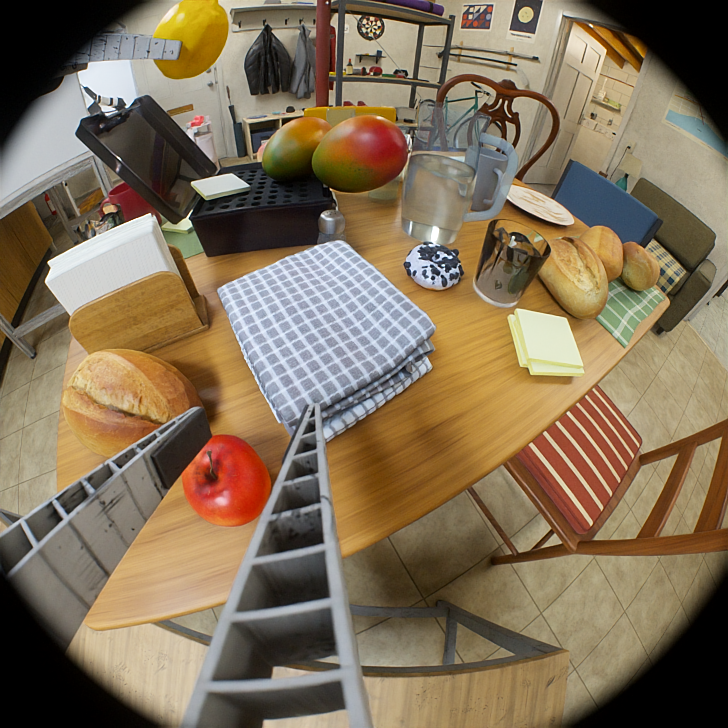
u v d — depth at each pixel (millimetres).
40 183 603
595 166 3204
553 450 503
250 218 352
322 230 317
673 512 797
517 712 170
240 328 226
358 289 257
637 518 808
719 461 262
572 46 1456
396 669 239
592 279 315
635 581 654
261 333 226
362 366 220
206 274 366
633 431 532
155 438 76
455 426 260
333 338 231
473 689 200
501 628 373
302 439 73
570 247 336
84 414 161
